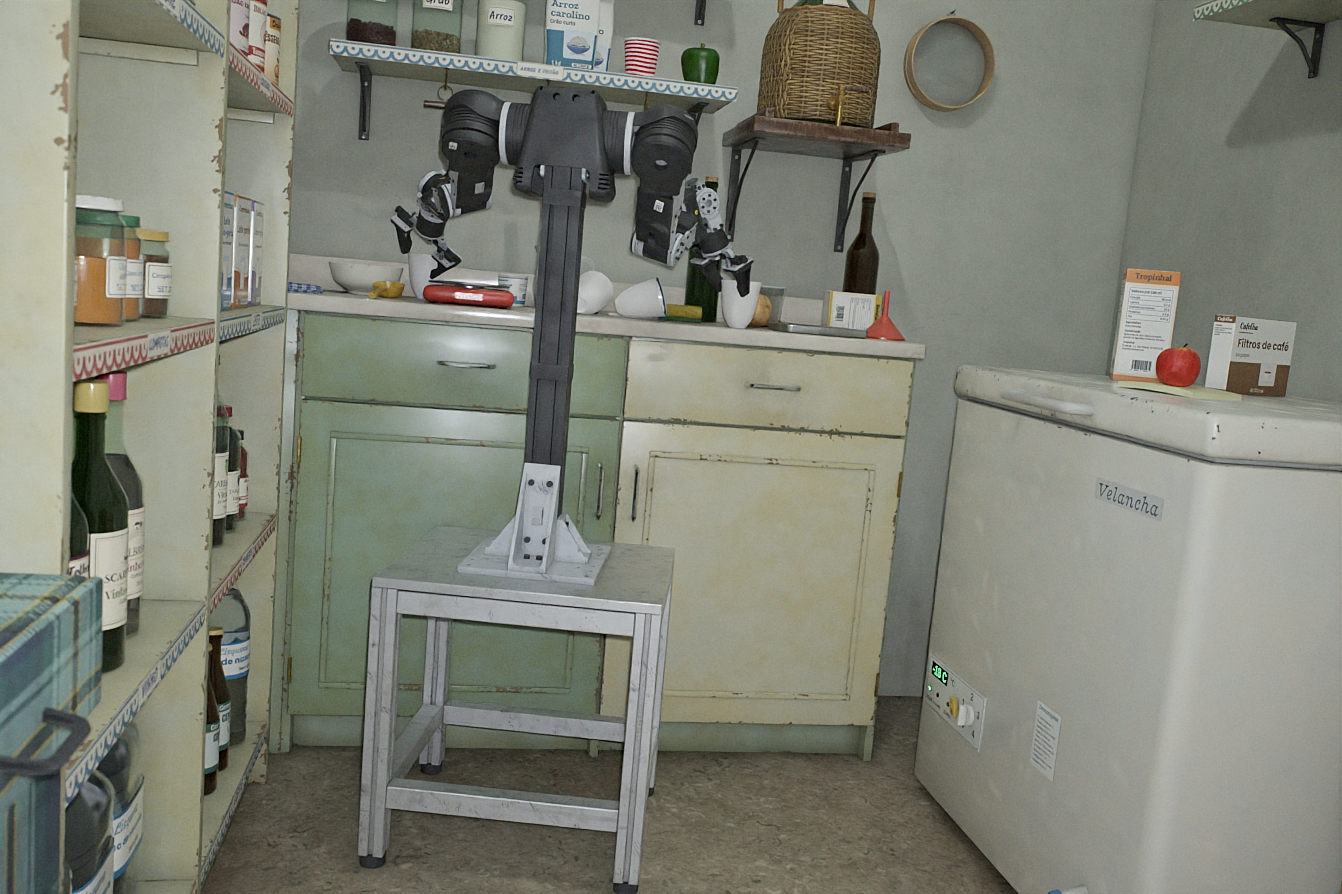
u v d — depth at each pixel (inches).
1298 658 60.32
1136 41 108.24
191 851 60.72
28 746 29.59
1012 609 77.14
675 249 79.61
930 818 86.96
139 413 57.14
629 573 76.55
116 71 54.75
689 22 101.15
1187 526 59.32
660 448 89.16
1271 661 60.07
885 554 93.55
